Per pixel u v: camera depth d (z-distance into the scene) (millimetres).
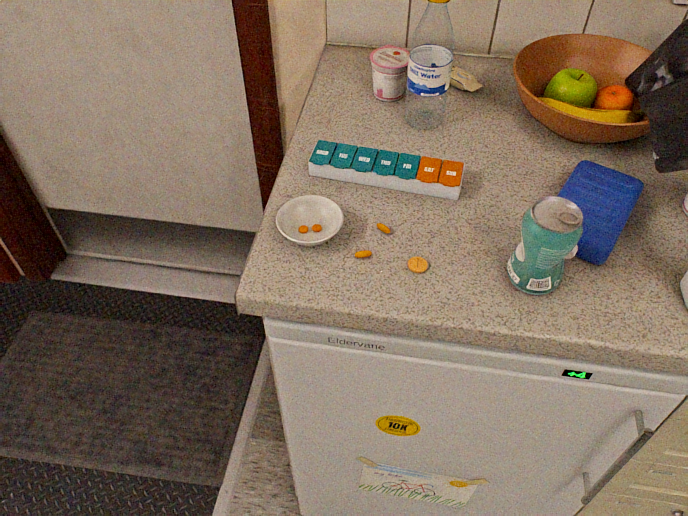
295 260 734
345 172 818
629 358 660
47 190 1723
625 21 972
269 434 1534
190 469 1466
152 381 1632
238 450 1503
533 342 668
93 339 1725
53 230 1857
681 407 762
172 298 1834
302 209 775
